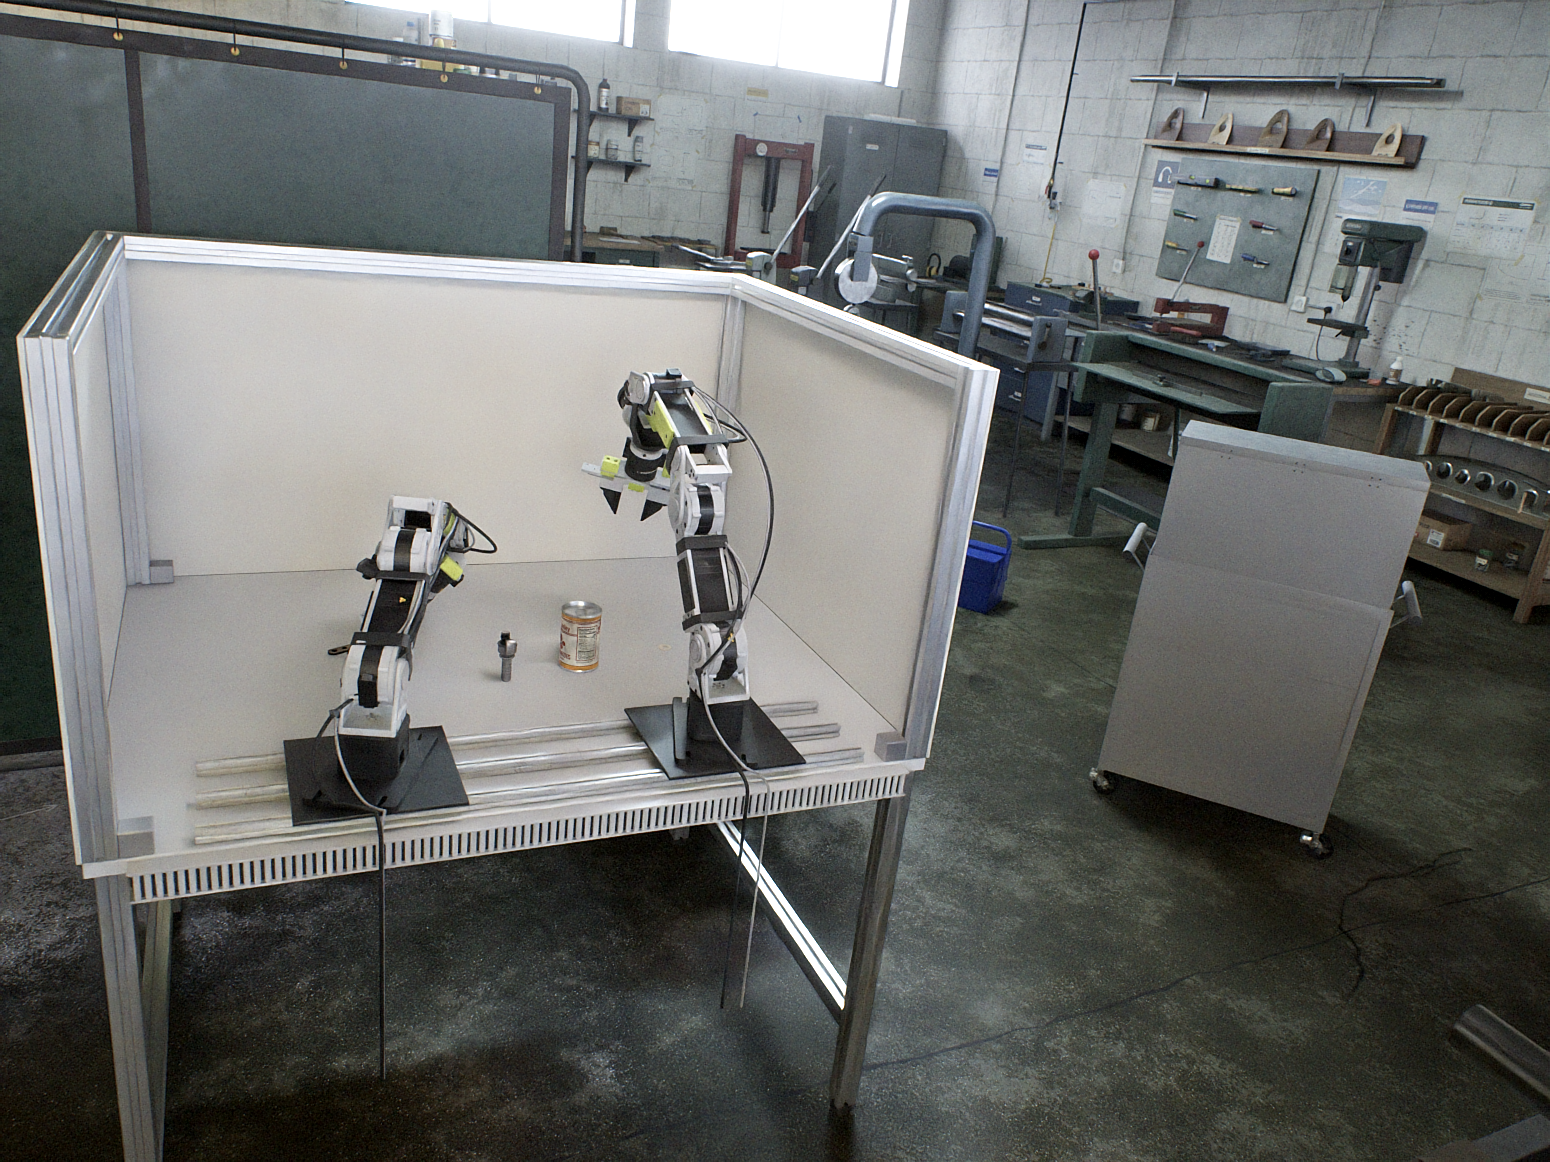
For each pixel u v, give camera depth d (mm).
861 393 2088
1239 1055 2491
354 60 2377
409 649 1640
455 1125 2091
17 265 2262
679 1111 2178
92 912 2506
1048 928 2835
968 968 2660
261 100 2334
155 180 2307
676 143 9441
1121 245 8271
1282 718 3204
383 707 1669
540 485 2533
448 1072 2203
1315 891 3121
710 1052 2327
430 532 1790
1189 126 7607
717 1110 2190
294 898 2624
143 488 2205
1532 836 3540
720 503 1864
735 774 1815
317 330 2239
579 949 2571
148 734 1744
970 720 3849
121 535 2177
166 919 2186
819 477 2252
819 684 2167
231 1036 2226
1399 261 6261
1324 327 6840
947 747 3653
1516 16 5771
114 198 2289
